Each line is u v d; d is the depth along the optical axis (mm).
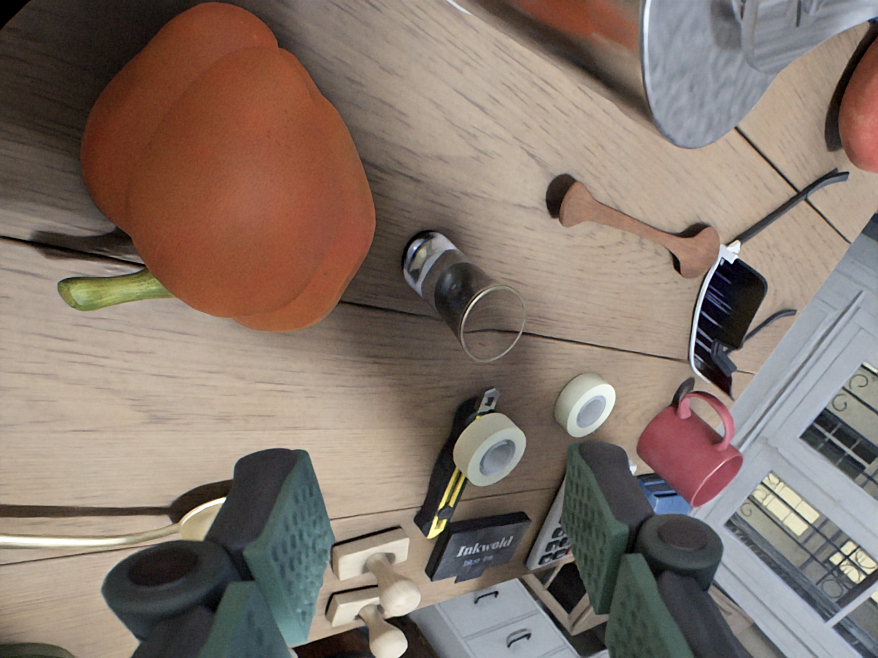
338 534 380
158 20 158
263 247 155
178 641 64
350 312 261
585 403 425
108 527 265
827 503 1965
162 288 175
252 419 270
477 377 351
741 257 438
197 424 254
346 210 168
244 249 153
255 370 252
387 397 315
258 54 142
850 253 1712
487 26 210
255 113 141
